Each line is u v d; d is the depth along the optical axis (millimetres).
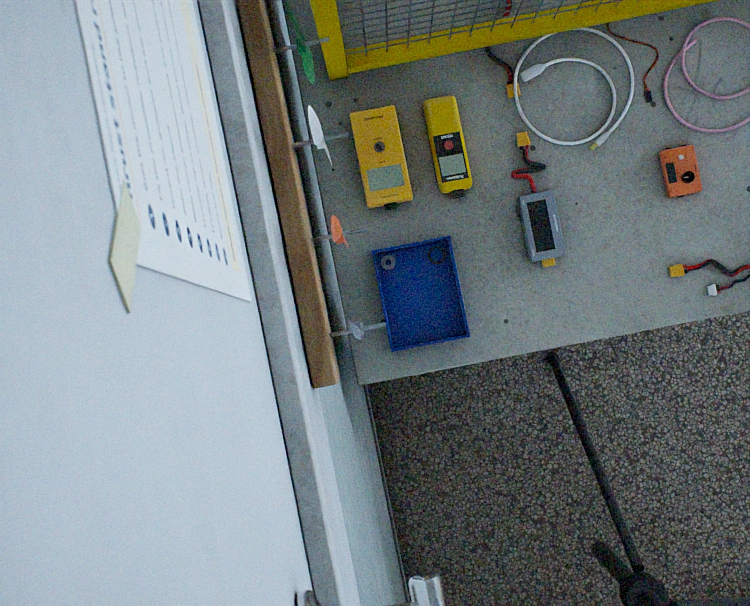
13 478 218
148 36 471
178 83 530
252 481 520
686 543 2268
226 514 437
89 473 267
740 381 2274
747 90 1427
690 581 2266
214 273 523
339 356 1515
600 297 1427
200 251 494
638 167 1430
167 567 326
